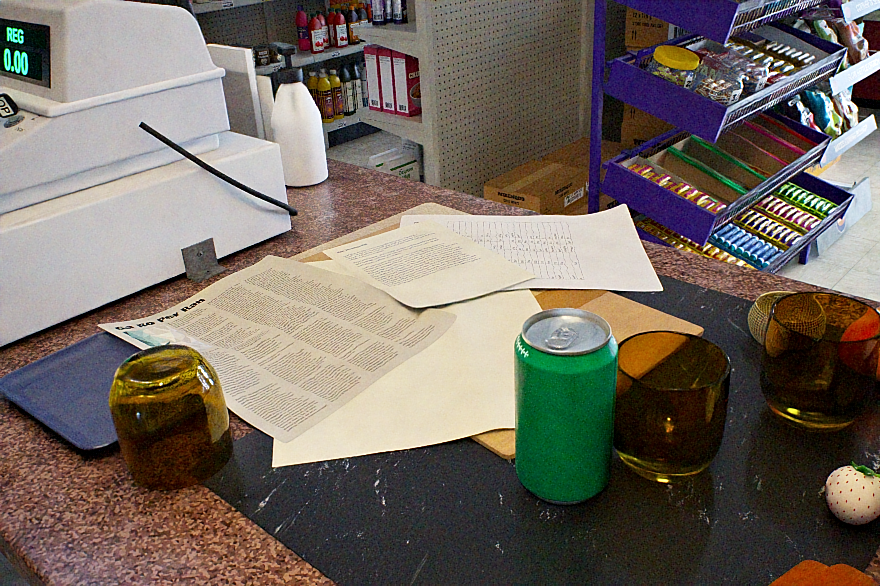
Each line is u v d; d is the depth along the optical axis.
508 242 0.933
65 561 0.532
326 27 4.515
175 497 0.582
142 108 0.852
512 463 0.594
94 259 0.823
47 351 0.779
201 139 0.922
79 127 0.808
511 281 0.840
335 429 0.641
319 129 1.143
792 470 0.571
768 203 2.736
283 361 0.734
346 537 0.536
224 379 0.700
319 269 0.874
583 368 0.496
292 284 0.861
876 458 0.578
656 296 0.810
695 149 2.695
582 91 3.536
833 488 0.514
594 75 2.330
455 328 0.758
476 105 3.060
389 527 0.542
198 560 0.526
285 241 0.987
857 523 0.512
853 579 0.470
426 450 0.613
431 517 0.549
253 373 0.717
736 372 0.684
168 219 0.873
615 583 0.490
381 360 0.719
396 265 0.887
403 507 0.559
